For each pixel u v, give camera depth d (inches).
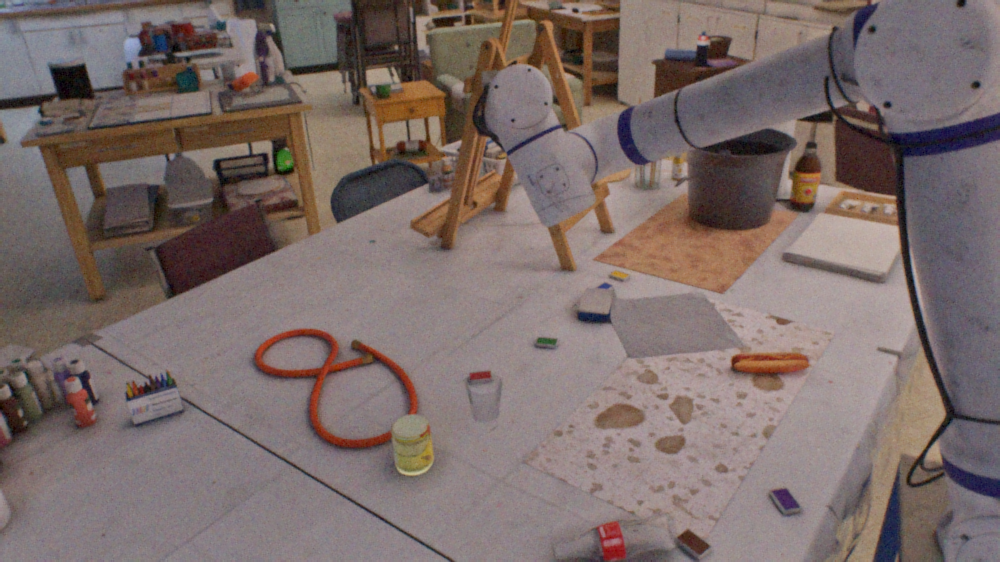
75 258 152.86
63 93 139.94
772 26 169.97
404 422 47.71
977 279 30.42
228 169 153.98
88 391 55.89
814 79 37.57
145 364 61.55
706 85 42.39
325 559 41.94
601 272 72.73
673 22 206.46
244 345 63.56
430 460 47.99
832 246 73.23
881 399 53.09
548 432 51.08
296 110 131.28
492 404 54.28
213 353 62.63
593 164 46.91
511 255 77.31
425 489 46.63
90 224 140.74
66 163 122.94
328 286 72.88
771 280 69.51
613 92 262.28
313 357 61.26
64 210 126.22
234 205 141.14
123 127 122.83
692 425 50.93
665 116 44.09
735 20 181.66
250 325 66.66
